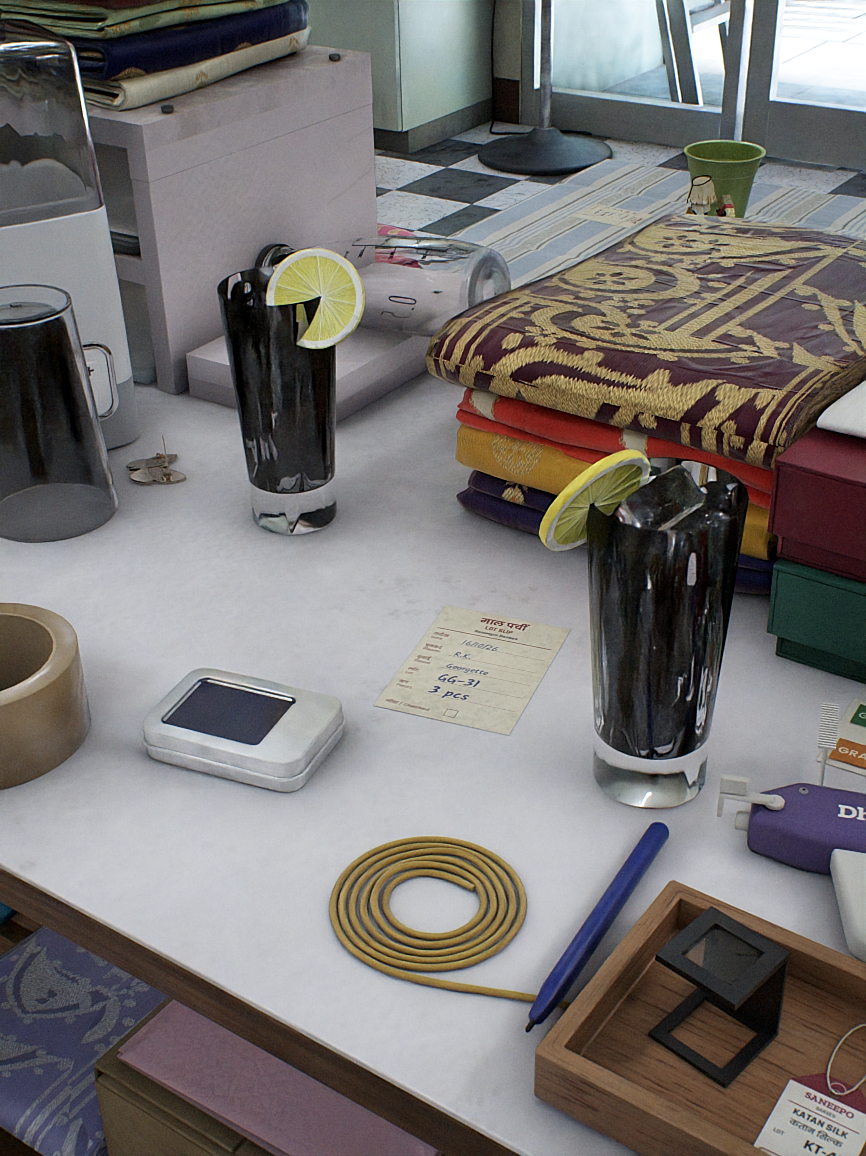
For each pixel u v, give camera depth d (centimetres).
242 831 70.4
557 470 89.1
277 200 117.2
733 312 90.7
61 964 131.2
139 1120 100.0
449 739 76.1
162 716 75.3
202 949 63.9
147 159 104.7
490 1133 55.6
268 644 84.0
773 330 88.1
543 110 420.7
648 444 85.3
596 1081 54.0
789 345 85.9
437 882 67.1
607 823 70.2
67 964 131.2
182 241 109.8
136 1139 101.5
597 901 65.8
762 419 78.8
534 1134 55.5
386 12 412.9
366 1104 59.7
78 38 107.4
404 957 62.8
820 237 103.1
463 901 66.0
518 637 83.9
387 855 68.4
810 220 229.8
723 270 97.8
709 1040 57.7
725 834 69.4
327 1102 96.9
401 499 98.5
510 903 65.4
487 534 94.2
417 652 82.8
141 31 106.8
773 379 81.4
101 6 104.7
